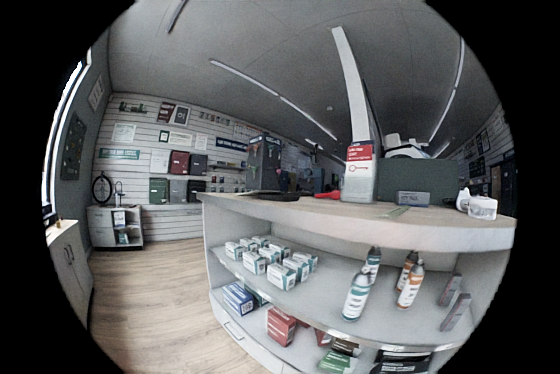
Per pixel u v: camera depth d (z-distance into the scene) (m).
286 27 0.755
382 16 0.330
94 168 0.875
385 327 0.190
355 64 0.644
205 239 0.672
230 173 2.821
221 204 0.452
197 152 2.275
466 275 0.140
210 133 2.419
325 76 1.454
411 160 0.562
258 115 2.733
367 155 0.444
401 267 0.460
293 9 0.528
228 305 0.578
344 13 0.469
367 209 0.291
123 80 0.770
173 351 0.311
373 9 0.298
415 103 1.364
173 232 1.996
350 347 0.273
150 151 1.644
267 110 2.522
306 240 0.832
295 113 2.597
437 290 0.219
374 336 0.176
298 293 0.396
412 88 1.098
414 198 0.353
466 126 0.956
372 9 0.303
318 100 2.062
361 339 0.180
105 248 0.870
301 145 4.624
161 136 1.745
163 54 0.764
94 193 0.839
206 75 1.391
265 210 0.308
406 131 2.371
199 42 0.802
